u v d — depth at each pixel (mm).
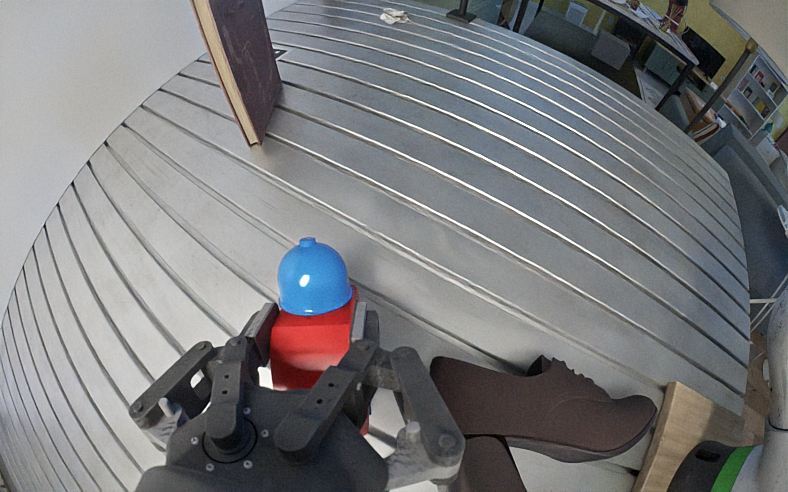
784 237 652
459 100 418
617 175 382
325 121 380
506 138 388
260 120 344
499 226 323
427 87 428
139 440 179
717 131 886
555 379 198
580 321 278
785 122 1429
